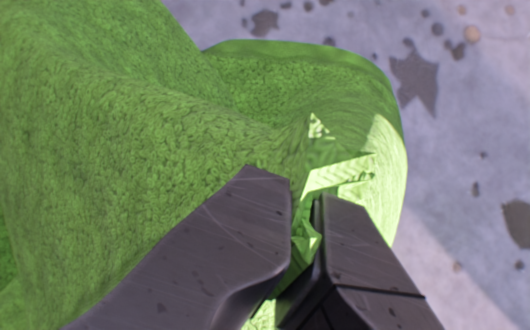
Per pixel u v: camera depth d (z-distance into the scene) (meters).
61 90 0.249
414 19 0.466
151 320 0.139
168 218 0.207
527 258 0.459
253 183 0.173
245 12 0.446
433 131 0.459
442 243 0.450
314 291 0.167
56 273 0.259
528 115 0.472
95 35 0.325
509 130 0.468
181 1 0.439
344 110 0.357
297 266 0.169
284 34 0.449
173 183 0.207
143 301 0.142
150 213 0.213
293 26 0.450
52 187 0.255
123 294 0.141
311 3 0.454
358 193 0.189
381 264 0.171
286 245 0.164
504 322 0.451
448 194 0.455
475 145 0.463
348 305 0.160
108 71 0.247
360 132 0.312
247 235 0.162
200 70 0.368
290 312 0.172
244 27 0.444
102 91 0.234
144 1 0.365
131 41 0.341
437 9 0.470
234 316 0.160
